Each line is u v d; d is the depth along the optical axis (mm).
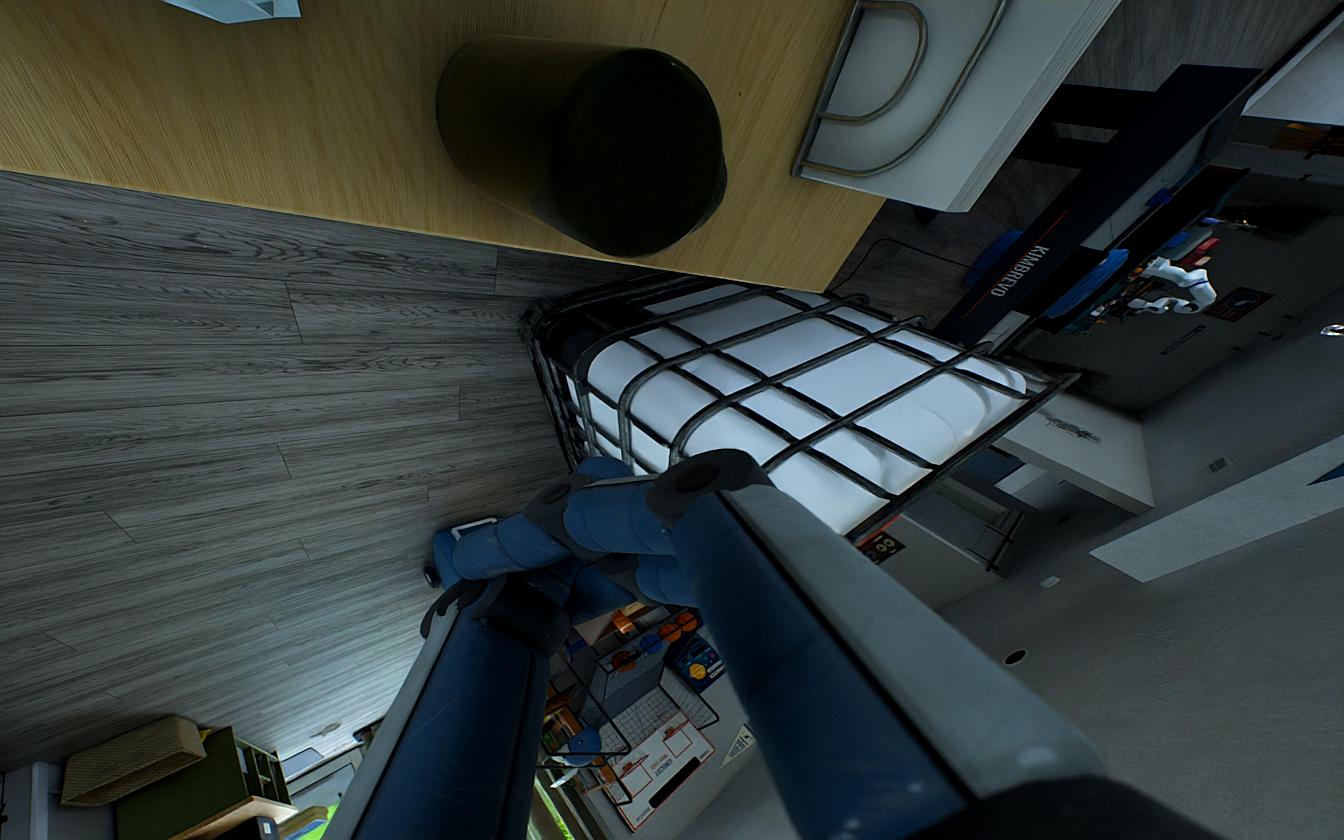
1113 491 3227
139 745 1654
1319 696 1170
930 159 269
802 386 1020
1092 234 1475
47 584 1064
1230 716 1290
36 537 968
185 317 823
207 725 1984
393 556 1805
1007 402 1082
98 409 855
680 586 77
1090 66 1990
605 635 2065
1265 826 993
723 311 1277
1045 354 7571
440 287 1057
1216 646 1568
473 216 225
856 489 822
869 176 298
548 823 3359
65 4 122
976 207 2445
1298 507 1863
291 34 148
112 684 1446
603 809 3611
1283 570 1684
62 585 1087
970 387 1050
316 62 156
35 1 119
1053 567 3385
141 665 1456
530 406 1578
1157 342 6624
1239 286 5928
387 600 2049
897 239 2201
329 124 169
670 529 59
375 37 159
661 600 84
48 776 1539
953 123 253
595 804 3624
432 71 175
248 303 863
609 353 1116
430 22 164
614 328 1150
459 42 173
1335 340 3735
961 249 2798
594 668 3040
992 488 5793
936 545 4323
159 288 772
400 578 1966
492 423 1532
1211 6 2215
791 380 1036
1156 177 1471
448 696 58
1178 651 1672
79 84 132
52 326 732
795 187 344
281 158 169
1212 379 5635
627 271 1354
